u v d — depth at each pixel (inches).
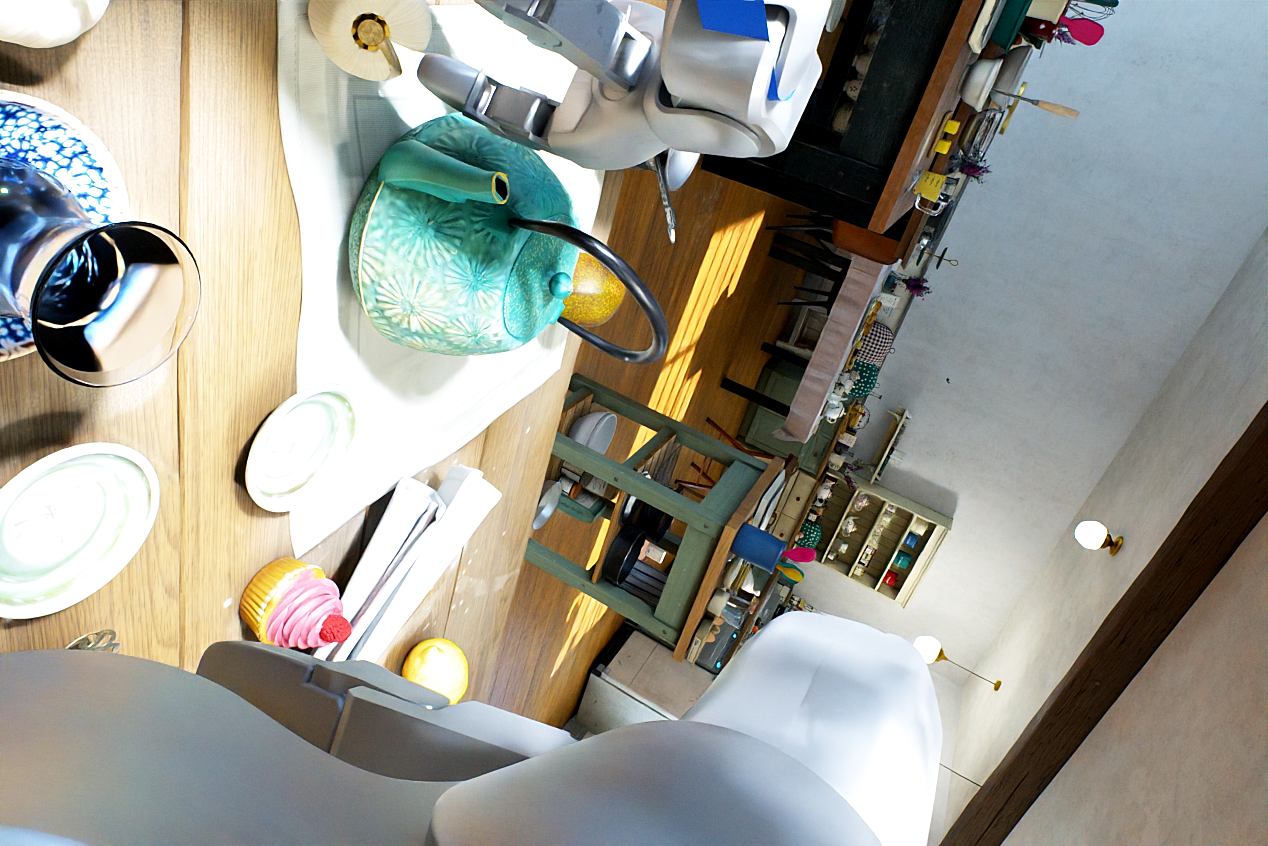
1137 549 210.25
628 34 15.28
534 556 118.74
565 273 20.86
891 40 77.12
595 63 14.92
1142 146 236.86
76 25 11.56
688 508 103.96
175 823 1.98
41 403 15.16
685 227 146.90
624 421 165.80
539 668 191.69
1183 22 223.72
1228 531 159.86
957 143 124.93
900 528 308.23
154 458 18.16
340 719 5.40
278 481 21.77
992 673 286.52
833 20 85.03
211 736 2.58
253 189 17.39
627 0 16.76
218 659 6.30
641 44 15.37
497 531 38.97
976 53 87.92
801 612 6.83
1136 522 220.00
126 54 13.80
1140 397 258.21
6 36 11.14
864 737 4.68
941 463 293.66
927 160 91.12
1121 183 242.05
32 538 15.84
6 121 12.11
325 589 23.60
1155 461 227.96
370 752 5.22
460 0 20.61
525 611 161.41
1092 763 177.41
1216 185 232.12
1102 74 235.55
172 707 2.63
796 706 4.87
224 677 6.19
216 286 17.63
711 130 13.88
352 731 5.28
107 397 16.38
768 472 114.80
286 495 21.95
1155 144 235.33
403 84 19.99
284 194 18.22
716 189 153.58
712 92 12.24
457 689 34.87
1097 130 240.45
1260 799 118.96
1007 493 286.62
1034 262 259.19
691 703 242.10
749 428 304.66
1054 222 253.10
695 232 153.49
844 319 211.16
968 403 282.56
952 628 312.64
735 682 5.19
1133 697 173.31
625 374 152.83
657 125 14.88
